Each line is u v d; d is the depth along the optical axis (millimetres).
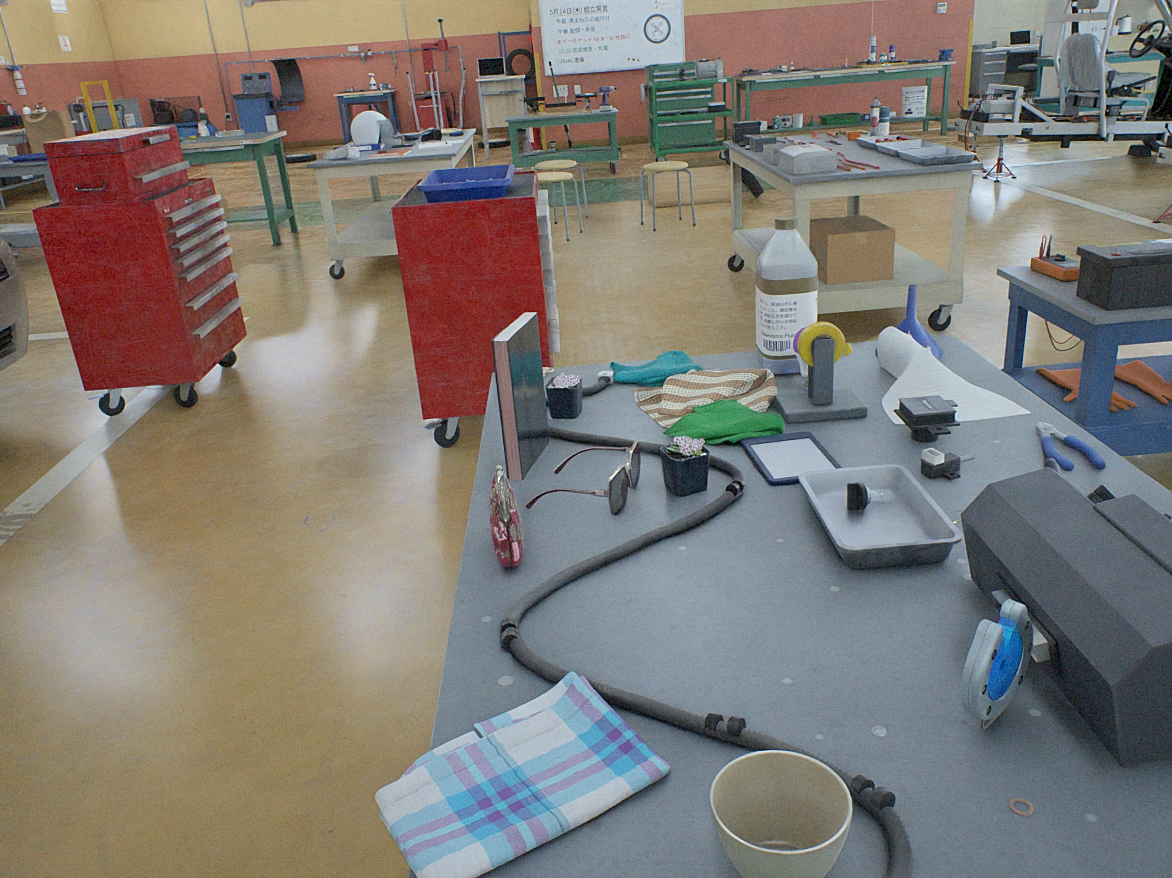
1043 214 6504
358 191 10106
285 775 1910
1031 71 14880
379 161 5816
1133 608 785
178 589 2622
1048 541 897
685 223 7126
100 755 2006
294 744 1994
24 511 3164
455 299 3176
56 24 13345
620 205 8096
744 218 7147
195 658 2310
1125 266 2466
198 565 2741
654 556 1154
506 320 3212
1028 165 8546
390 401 3922
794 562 1119
